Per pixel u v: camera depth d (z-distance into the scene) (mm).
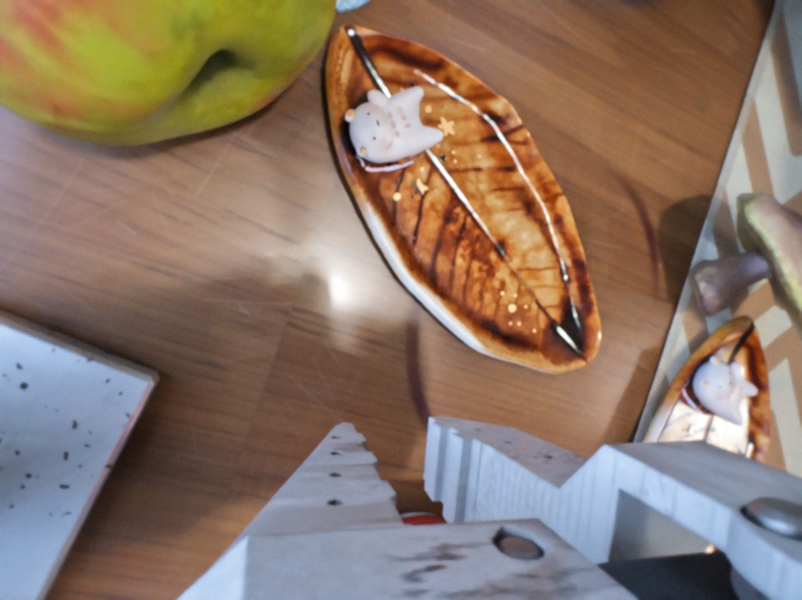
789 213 143
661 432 175
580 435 171
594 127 163
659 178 172
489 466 87
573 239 155
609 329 171
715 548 186
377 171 137
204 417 132
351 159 131
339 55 127
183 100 98
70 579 125
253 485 138
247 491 137
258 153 131
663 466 52
